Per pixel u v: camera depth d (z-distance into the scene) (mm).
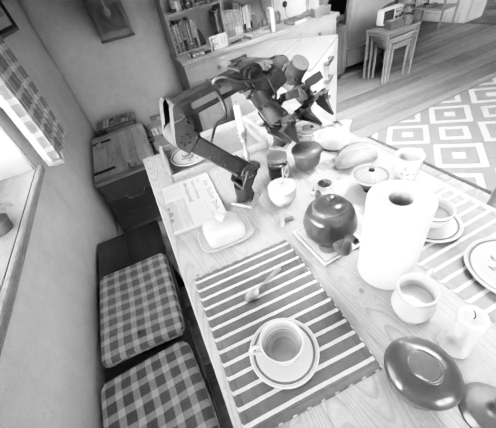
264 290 730
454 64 3312
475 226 753
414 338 509
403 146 2343
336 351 593
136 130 2398
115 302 1128
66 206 1346
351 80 3548
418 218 517
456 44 3736
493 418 465
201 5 2498
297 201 957
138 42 2656
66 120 2019
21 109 992
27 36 2037
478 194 1831
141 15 2554
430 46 3869
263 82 773
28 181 1120
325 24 2813
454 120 2477
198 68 2578
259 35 2639
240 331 662
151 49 2727
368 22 3298
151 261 1253
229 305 717
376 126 2656
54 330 849
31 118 1019
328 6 2749
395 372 476
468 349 531
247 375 590
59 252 1086
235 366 608
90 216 1620
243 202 986
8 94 956
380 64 3752
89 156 2221
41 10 2299
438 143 2284
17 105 982
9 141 1111
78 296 1079
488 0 4795
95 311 1160
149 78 2859
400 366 478
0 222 859
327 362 580
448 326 537
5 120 1140
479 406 480
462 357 539
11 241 850
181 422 793
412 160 890
